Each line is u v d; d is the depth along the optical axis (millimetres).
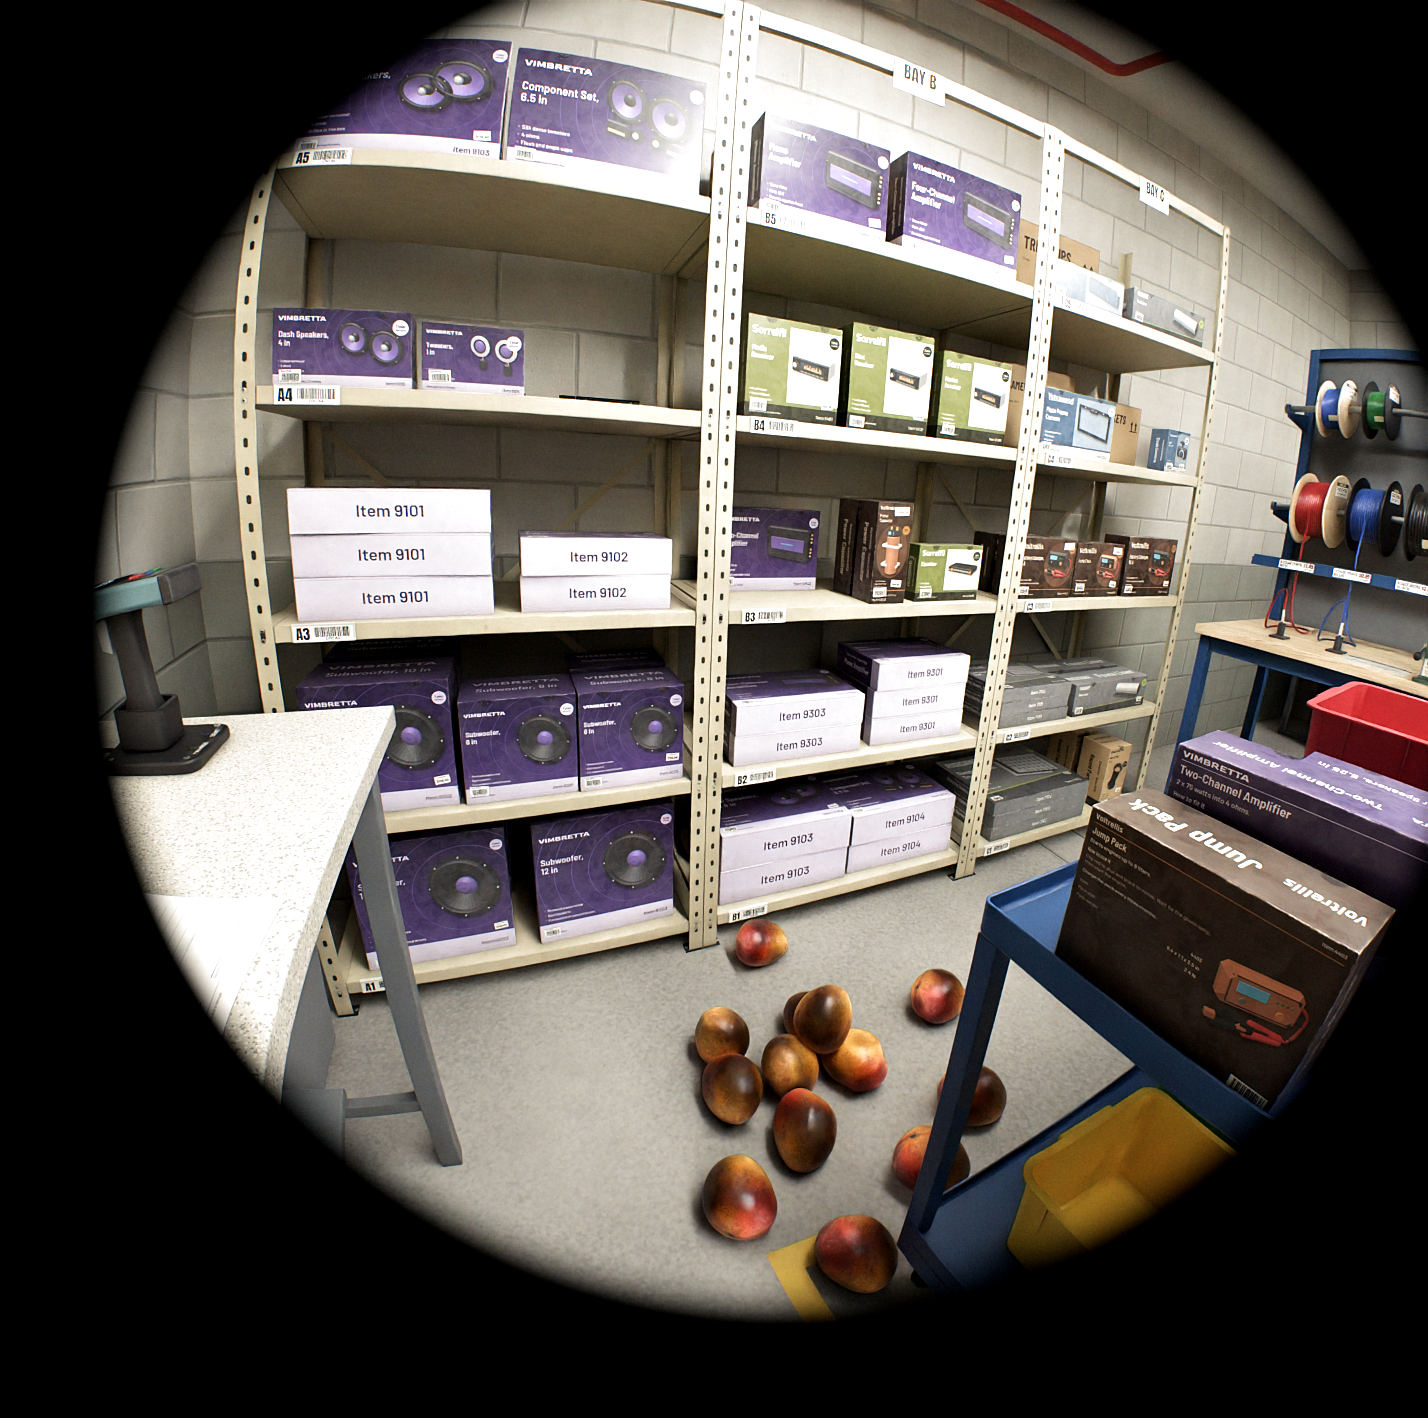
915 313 1805
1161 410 2562
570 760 1366
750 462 1844
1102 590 1998
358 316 1000
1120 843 508
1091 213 2157
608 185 1091
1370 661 1704
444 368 1084
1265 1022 383
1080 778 2211
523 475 1590
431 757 1244
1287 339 2895
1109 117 2090
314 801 550
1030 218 2048
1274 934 385
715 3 1064
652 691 1404
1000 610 1769
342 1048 1155
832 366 1407
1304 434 2177
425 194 1062
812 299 1741
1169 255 2381
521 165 1019
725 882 1635
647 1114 1127
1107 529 2580
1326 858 437
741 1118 1080
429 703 1218
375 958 1280
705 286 1663
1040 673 2111
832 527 2015
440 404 1071
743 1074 1124
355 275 1308
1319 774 491
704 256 1432
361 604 1115
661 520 1747
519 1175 962
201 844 453
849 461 1983
